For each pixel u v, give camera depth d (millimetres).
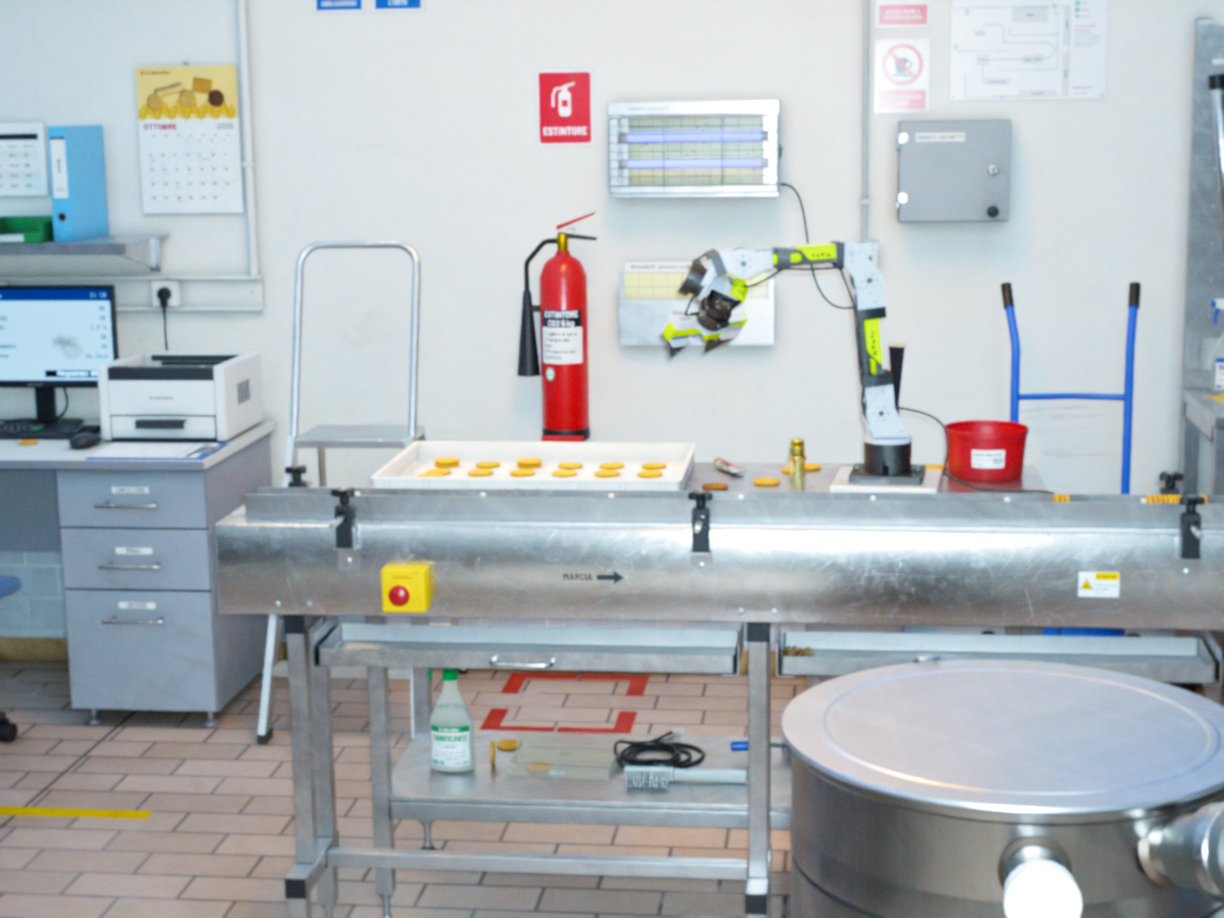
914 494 3529
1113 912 1734
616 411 5569
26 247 5312
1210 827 1644
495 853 3717
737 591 3471
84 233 5440
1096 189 5304
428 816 3848
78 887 4176
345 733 5180
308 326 5631
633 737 4187
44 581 5861
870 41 5304
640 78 5394
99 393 5322
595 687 5557
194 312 5663
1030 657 3575
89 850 4384
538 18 5397
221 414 5291
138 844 4416
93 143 5506
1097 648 3588
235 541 3564
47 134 5619
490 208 5507
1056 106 5278
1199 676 3404
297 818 3654
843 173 5376
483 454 4131
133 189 5619
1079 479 5450
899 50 5297
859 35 5305
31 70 5591
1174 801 1725
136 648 5194
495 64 5434
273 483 5728
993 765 1811
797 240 5423
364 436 5203
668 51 5372
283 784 4795
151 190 5600
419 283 5215
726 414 5534
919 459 5492
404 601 3456
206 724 5253
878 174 5365
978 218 5236
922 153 5223
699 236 5453
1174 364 5363
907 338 5436
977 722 1933
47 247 5305
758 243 5437
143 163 5589
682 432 5558
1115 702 1995
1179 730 1904
